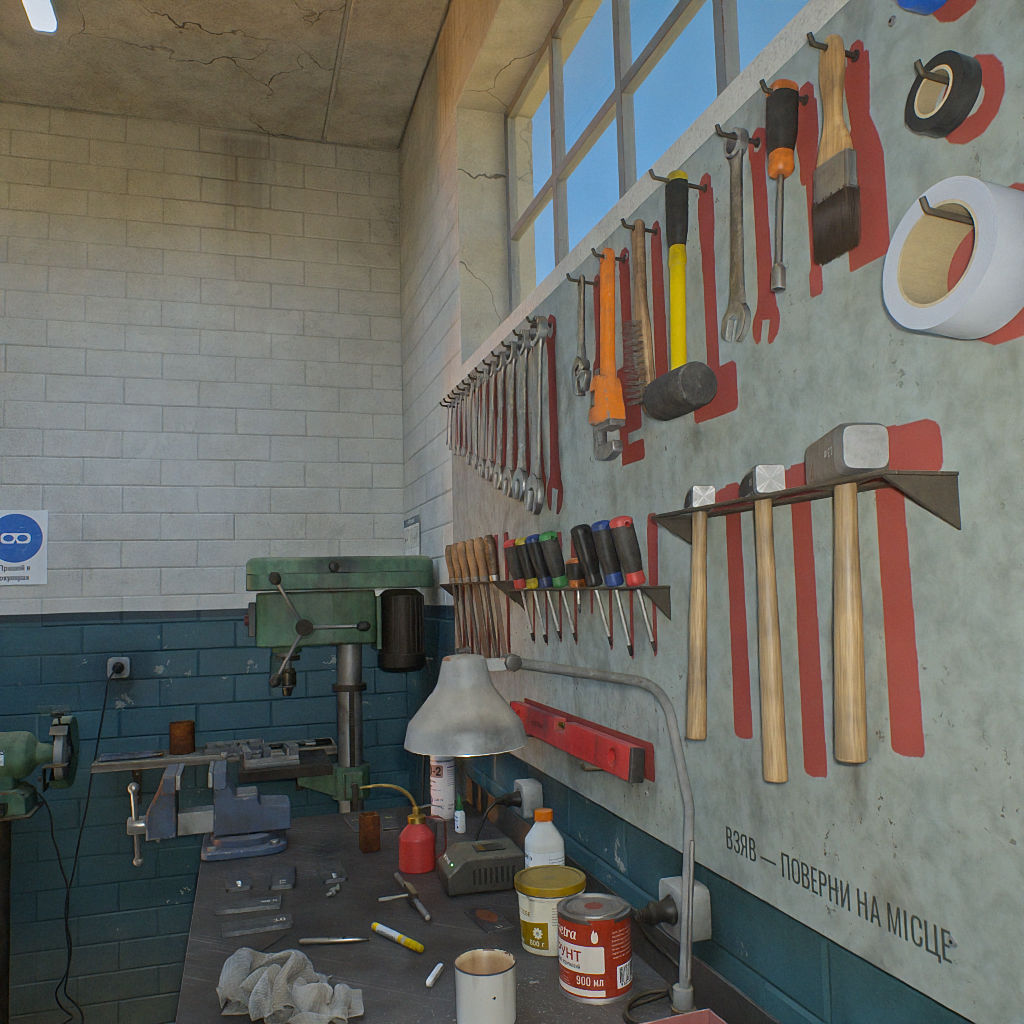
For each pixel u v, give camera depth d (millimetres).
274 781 3148
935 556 742
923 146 754
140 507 3088
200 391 3186
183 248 3211
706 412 1109
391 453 3383
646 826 1275
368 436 3362
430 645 2904
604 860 1509
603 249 1428
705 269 1111
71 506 3021
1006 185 671
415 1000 1226
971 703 705
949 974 725
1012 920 666
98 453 3061
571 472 1567
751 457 1012
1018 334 661
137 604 3058
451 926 1495
